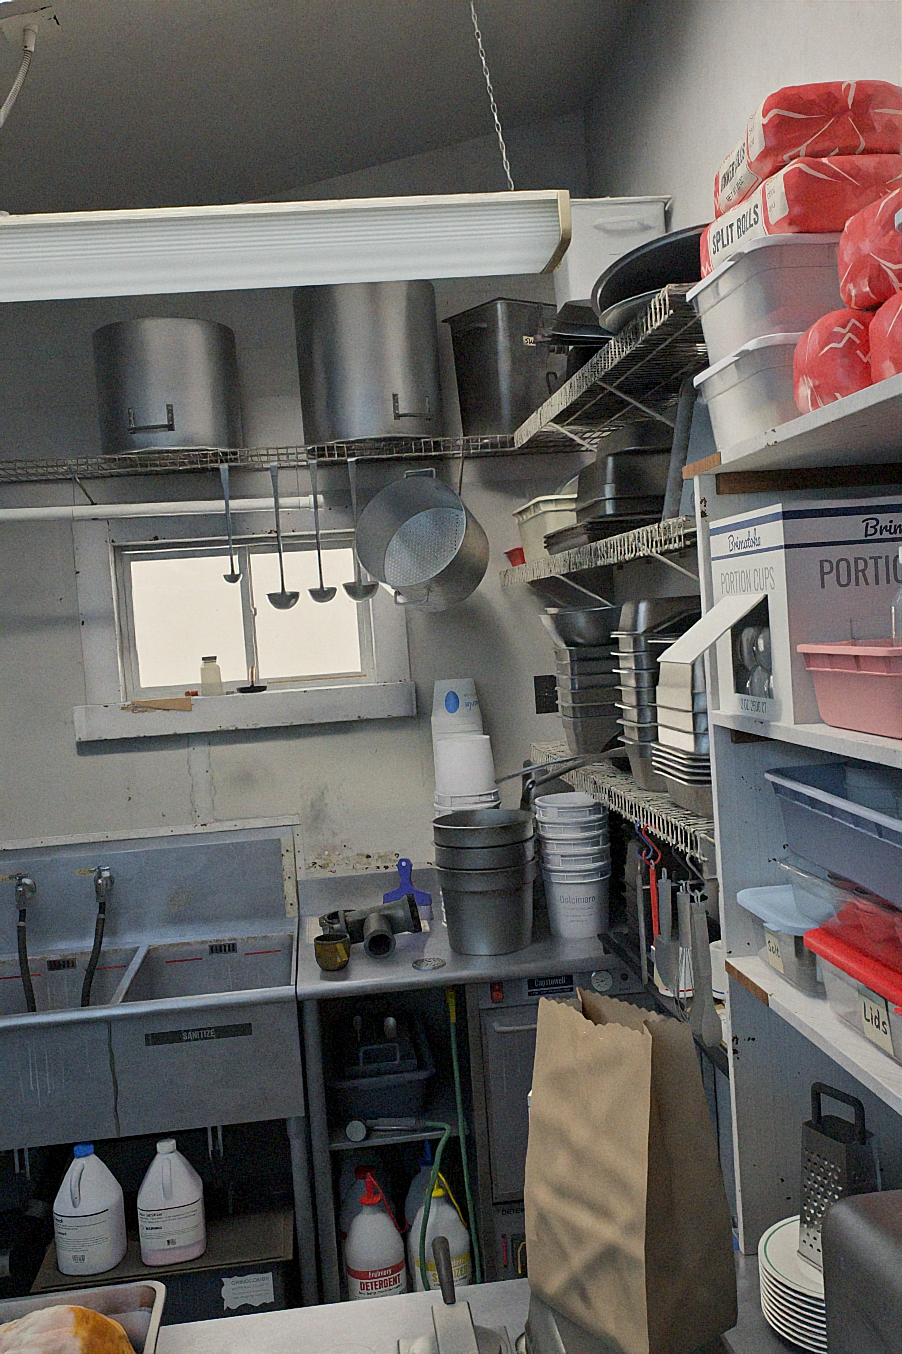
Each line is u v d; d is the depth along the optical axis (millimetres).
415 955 3056
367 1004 3617
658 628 2117
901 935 1368
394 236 2050
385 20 2667
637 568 3377
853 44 1907
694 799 1981
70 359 3445
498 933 3001
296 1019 2879
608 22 3041
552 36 3020
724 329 2149
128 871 3491
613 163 3314
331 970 2961
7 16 2206
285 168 3331
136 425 3072
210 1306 2809
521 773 2567
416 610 3242
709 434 2408
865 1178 1574
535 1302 1570
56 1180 3172
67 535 3463
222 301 3488
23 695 3466
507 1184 2953
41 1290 2751
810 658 1446
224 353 3166
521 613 3626
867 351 1323
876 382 1297
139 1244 2915
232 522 3496
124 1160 3551
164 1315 2797
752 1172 1805
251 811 3555
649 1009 2978
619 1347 1427
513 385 3264
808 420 1356
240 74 2707
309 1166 3491
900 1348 1000
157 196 3247
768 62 2237
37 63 2396
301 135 3143
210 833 3537
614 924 3222
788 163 1530
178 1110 2855
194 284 2145
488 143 3560
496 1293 1755
